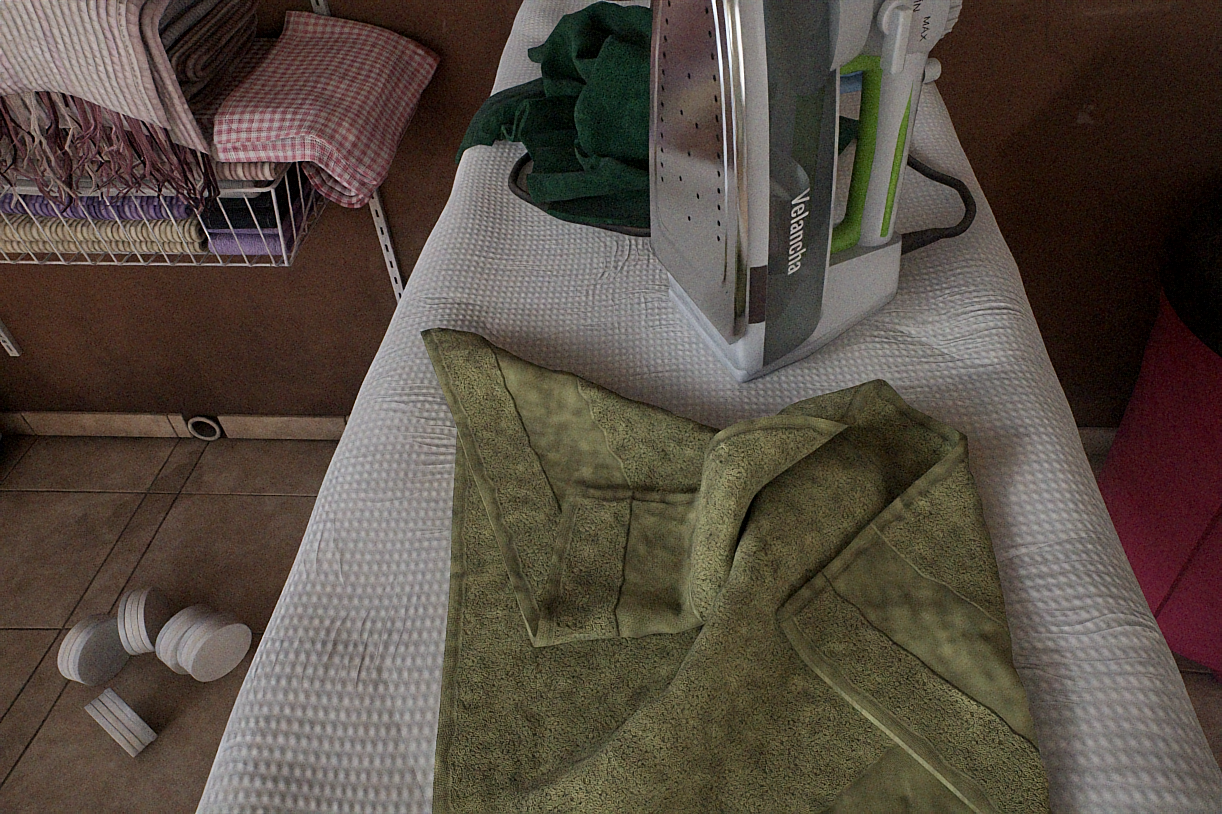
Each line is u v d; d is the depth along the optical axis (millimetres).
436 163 1382
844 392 494
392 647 435
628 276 647
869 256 577
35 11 923
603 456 506
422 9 1226
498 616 439
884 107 520
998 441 507
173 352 1697
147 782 1334
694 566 428
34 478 1794
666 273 647
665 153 527
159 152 1060
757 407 542
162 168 1027
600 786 357
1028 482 483
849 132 764
